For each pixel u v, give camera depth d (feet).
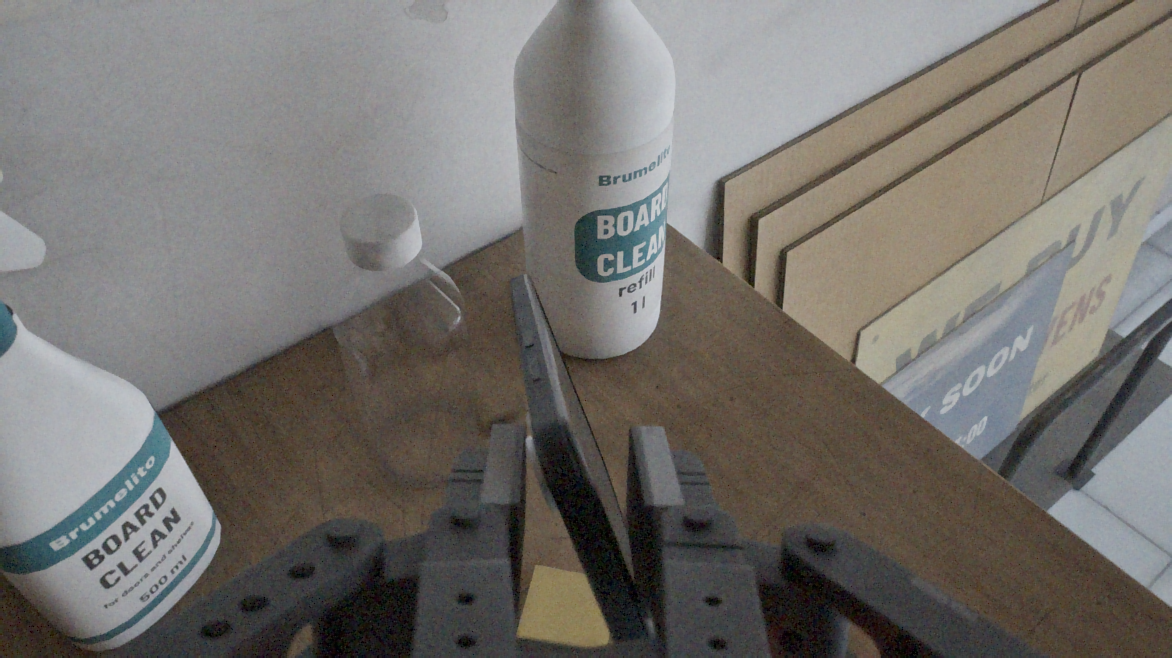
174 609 1.563
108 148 1.487
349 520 0.474
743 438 1.787
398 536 1.652
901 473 1.728
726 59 2.352
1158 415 5.321
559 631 1.526
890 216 3.202
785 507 1.682
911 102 3.029
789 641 0.470
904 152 3.099
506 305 2.038
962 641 0.397
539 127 1.542
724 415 1.825
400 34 1.707
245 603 0.408
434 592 0.394
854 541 0.476
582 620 1.538
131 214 1.578
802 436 1.788
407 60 1.749
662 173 1.652
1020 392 4.973
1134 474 5.053
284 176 1.726
